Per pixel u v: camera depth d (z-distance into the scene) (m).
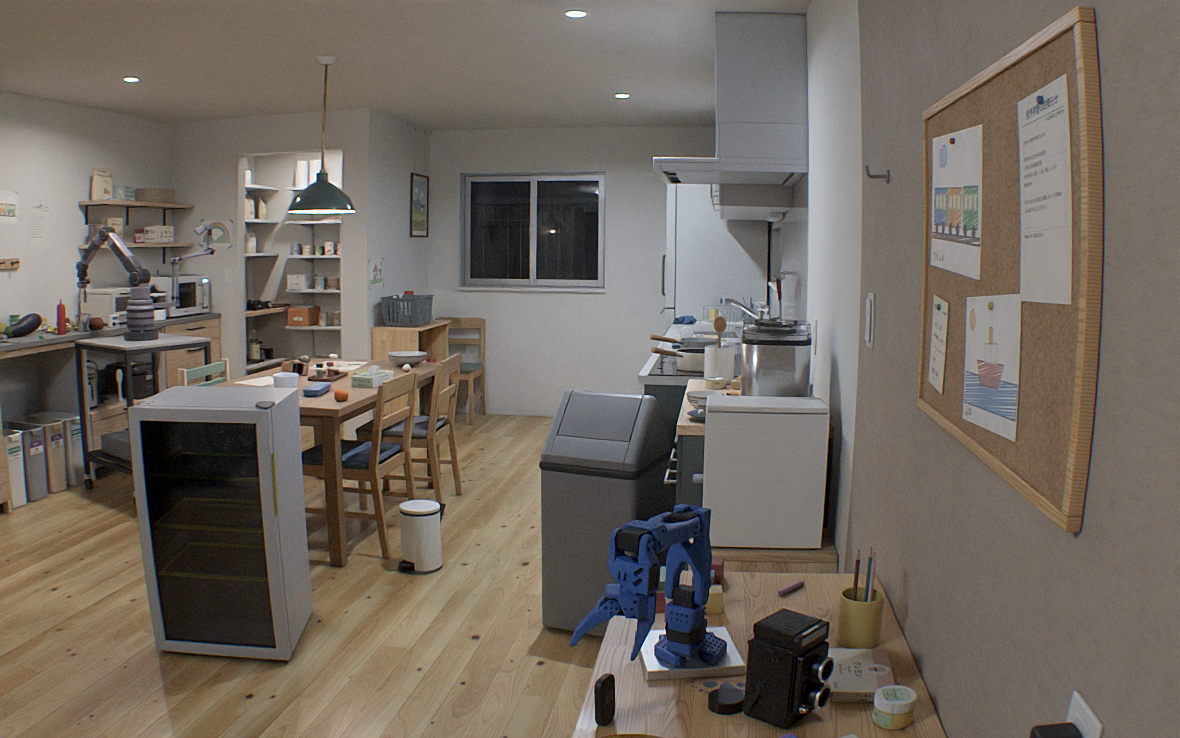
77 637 2.617
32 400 4.562
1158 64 0.546
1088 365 0.680
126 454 4.311
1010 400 0.886
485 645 2.917
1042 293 0.795
